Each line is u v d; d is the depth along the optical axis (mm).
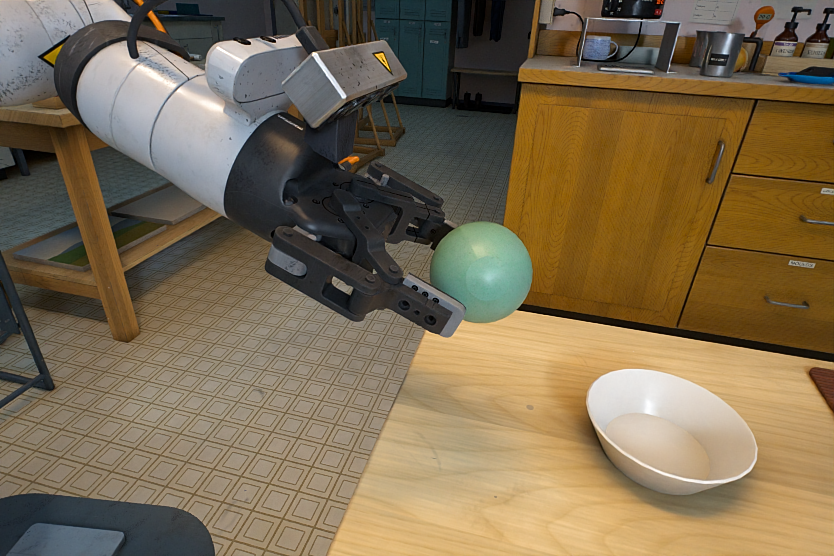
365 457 1299
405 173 3588
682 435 392
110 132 288
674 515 333
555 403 425
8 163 3048
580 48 1583
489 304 262
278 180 270
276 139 274
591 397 386
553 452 377
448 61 5857
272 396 1487
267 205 274
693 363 483
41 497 821
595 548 310
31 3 285
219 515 1135
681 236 1572
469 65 6170
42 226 2510
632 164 1511
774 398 442
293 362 1633
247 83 247
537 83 1477
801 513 338
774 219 1484
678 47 1824
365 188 303
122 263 1730
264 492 1193
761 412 425
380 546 305
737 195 1479
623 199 1565
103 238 1521
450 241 273
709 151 1442
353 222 271
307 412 1435
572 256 1693
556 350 493
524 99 1506
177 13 4810
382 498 335
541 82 1439
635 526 324
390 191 317
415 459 366
